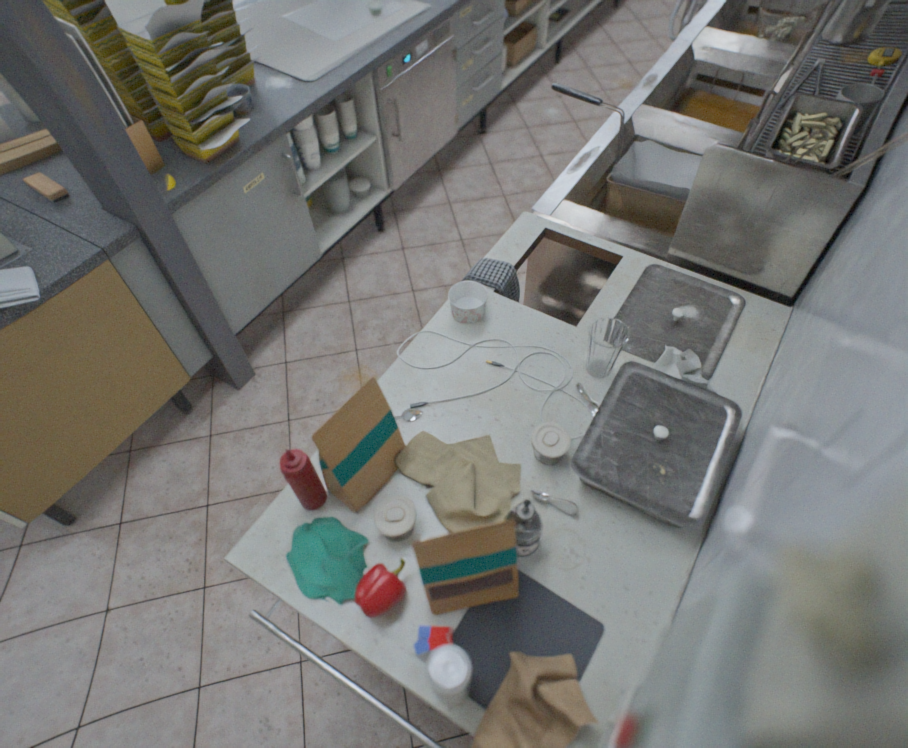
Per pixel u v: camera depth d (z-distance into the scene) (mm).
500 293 1543
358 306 2734
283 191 2238
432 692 984
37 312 1617
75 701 1799
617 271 1573
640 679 994
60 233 1730
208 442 2308
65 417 1827
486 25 2978
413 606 1065
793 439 814
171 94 1749
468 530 878
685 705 304
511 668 984
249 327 2660
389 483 1208
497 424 1291
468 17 2810
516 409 1314
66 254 1677
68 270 1639
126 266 1796
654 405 1245
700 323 1461
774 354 1396
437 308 2725
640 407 1242
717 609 333
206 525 2108
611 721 862
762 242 1426
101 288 1744
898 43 2007
